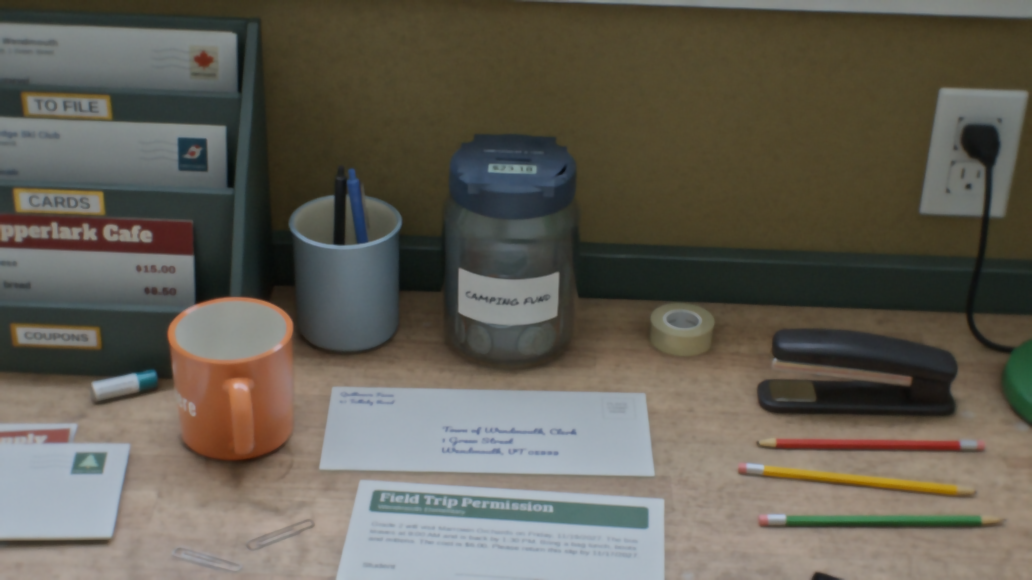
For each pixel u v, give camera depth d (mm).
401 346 1392
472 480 1243
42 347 1333
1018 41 1360
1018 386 1328
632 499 1227
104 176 1349
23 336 1327
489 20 1367
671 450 1280
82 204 1320
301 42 1383
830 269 1446
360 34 1377
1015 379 1336
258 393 1227
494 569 1158
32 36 1348
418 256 1454
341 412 1308
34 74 1357
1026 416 1316
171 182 1349
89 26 1348
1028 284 1446
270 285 1446
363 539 1182
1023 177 1420
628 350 1396
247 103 1324
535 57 1382
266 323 1280
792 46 1369
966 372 1380
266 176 1404
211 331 1284
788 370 1315
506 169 1313
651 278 1457
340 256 1330
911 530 1207
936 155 1408
